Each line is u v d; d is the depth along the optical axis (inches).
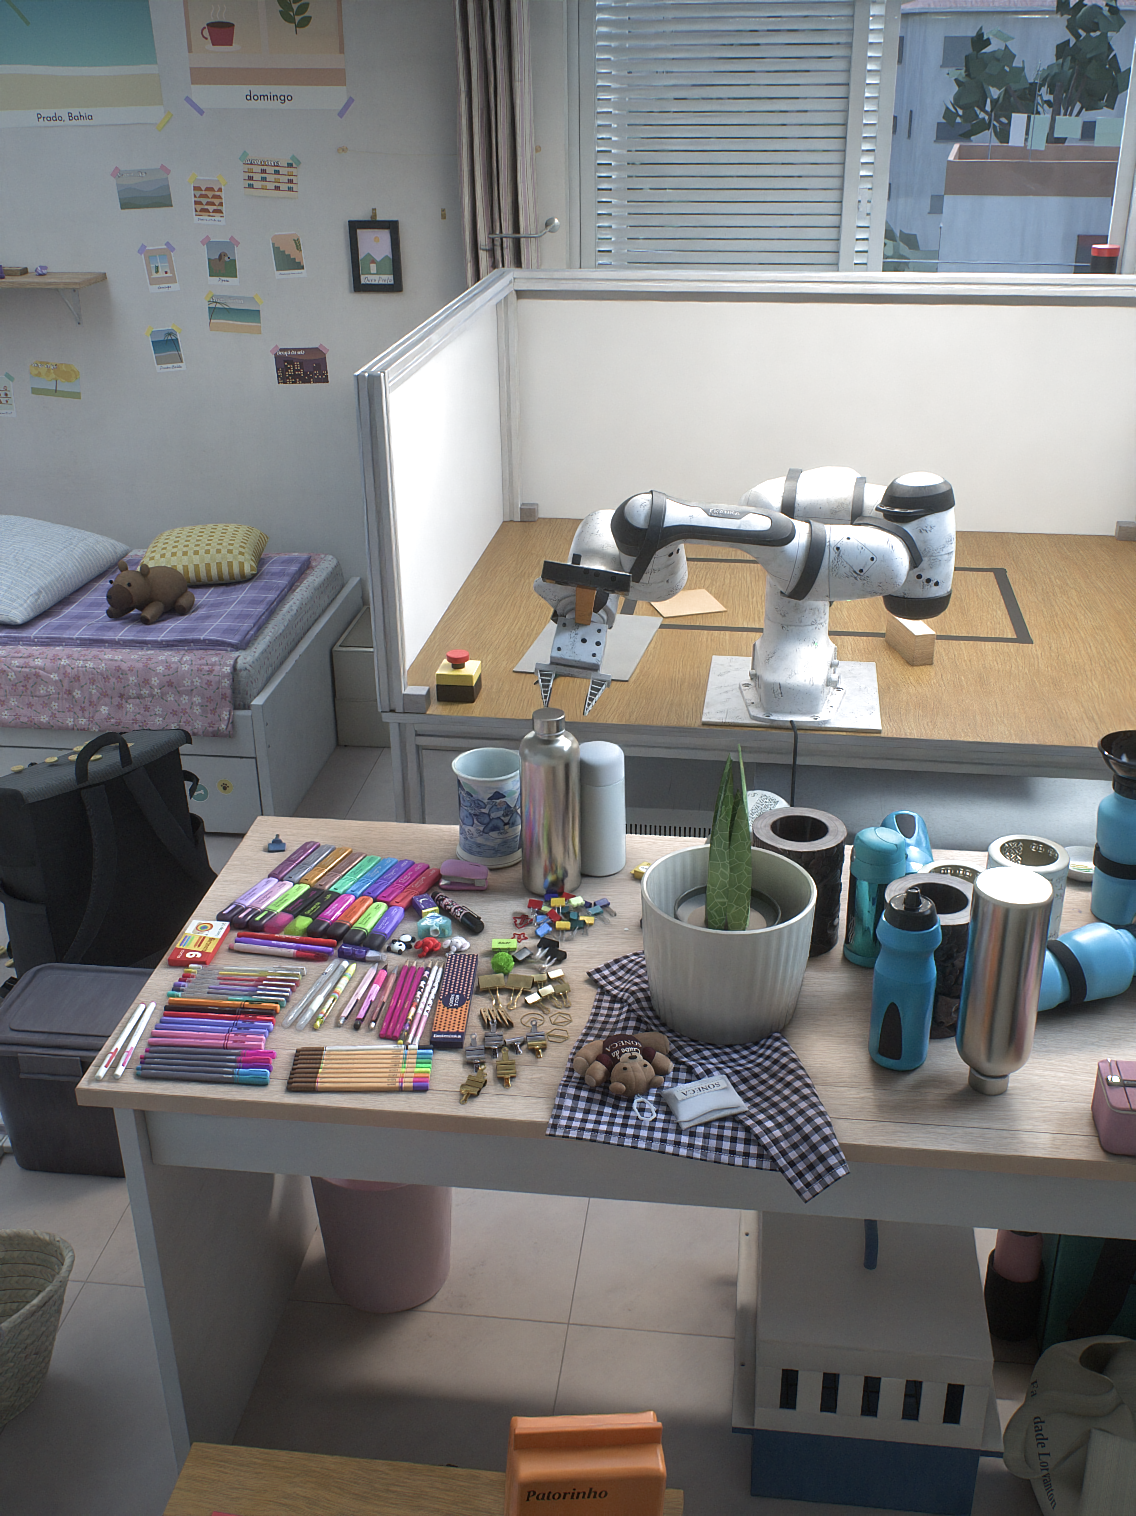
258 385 170.68
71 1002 106.42
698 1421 87.72
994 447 136.24
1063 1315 89.11
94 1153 105.93
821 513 95.40
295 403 171.06
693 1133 65.46
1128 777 76.52
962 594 124.12
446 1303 96.07
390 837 90.02
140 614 155.76
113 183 163.02
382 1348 92.82
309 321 166.87
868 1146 64.79
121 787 121.91
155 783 124.40
